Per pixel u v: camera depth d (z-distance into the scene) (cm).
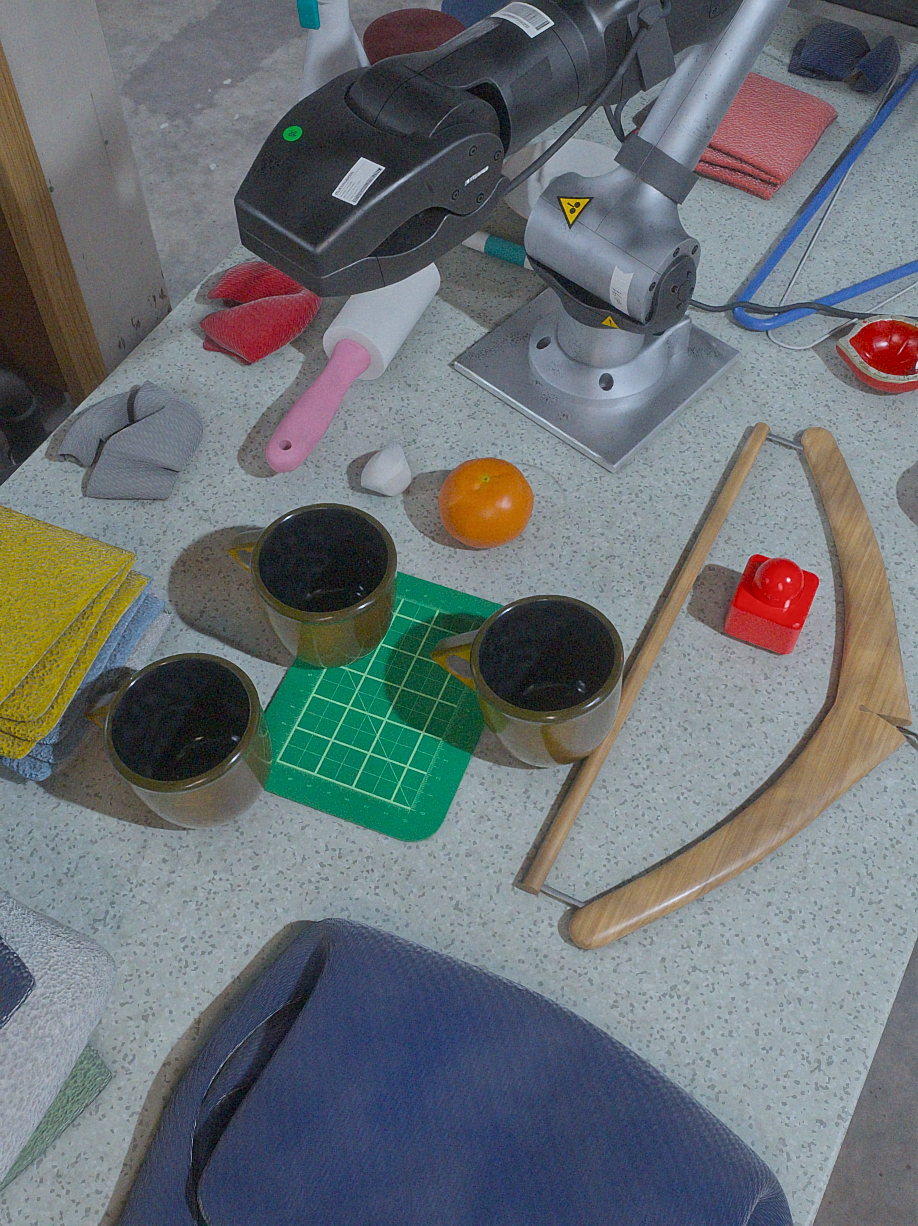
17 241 185.5
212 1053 66.0
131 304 217.8
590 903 72.7
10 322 204.3
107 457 91.0
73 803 77.3
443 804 76.8
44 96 179.8
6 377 187.1
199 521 89.4
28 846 75.8
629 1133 62.7
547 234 87.6
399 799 77.0
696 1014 70.1
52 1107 66.7
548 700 80.1
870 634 82.6
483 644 75.2
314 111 62.4
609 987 70.9
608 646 74.9
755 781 78.0
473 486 84.7
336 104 62.7
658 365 94.8
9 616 77.9
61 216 193.2
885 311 101.1
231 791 71.4
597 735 74.6
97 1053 68.2
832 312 99.9
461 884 74.3
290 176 61.0
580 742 74.0
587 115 70.7
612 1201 60.7
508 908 73.5
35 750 76.3
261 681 82.1
